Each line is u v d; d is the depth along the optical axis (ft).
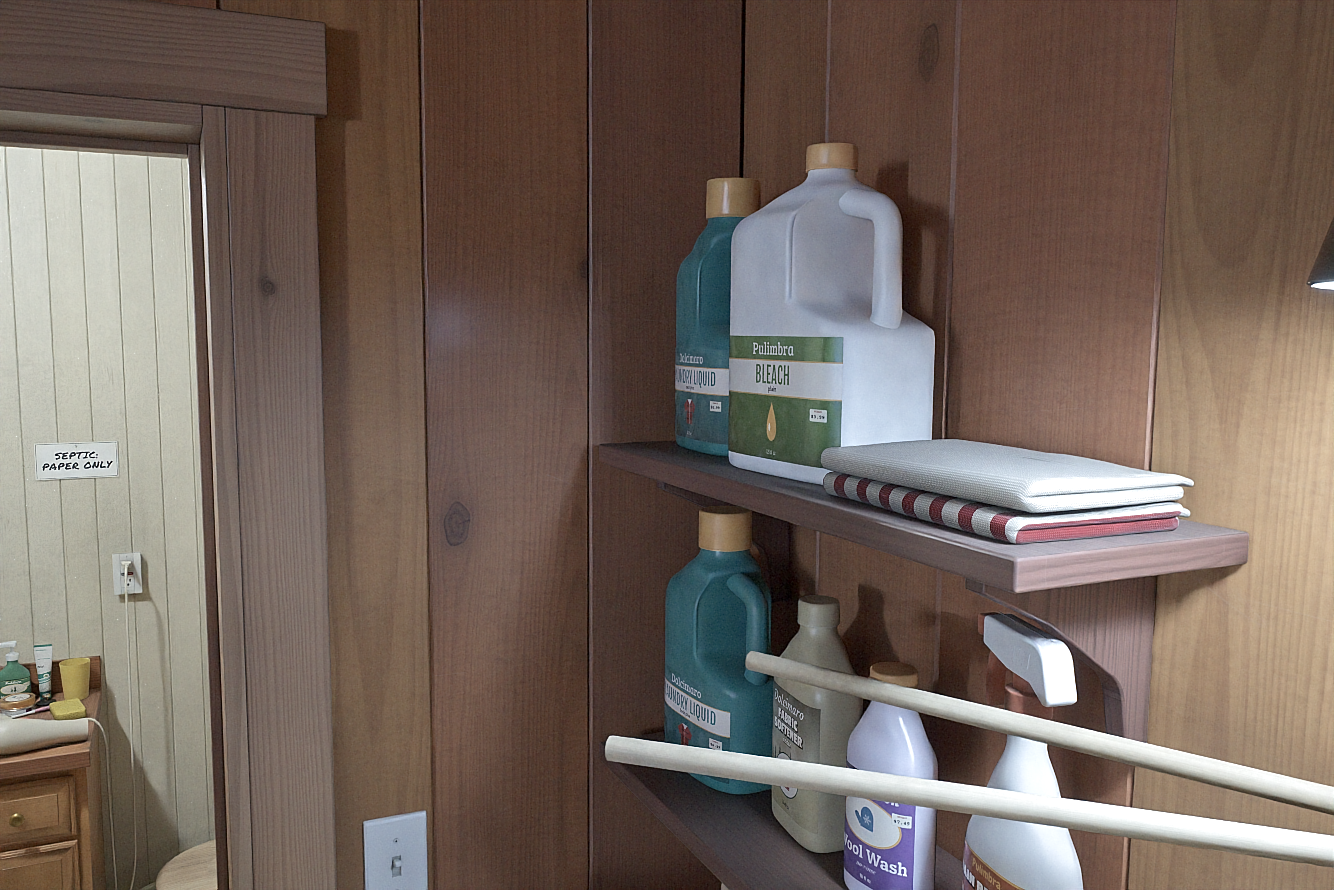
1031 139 2.822
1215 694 2.382
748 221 3.141
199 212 3.706
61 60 3.166
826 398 2.854
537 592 4.049
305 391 3.560
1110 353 2.612
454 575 3.905
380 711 3.839
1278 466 2.225
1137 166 2.518
